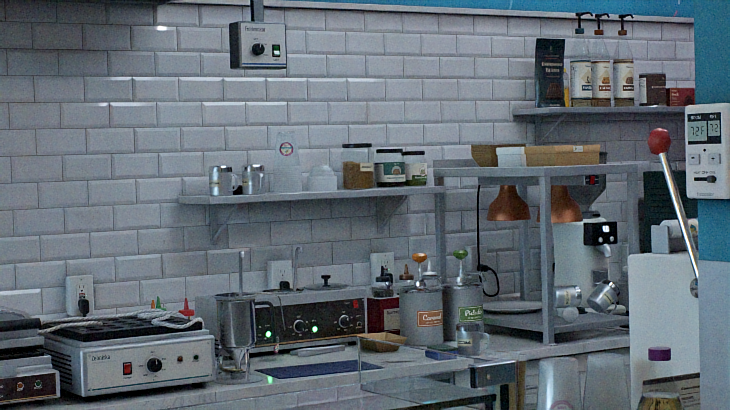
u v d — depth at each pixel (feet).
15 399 10.825
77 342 11.123
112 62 13.461
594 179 13.891
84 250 13.330
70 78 13.232
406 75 15.374
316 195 13.893
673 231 7.865
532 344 13.687
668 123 17.606
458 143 15.789
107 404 10.989
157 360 11.260
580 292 14.305
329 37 14.814
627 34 17.195
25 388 10.868
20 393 10.846
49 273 13.140
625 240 17.235
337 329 13.816
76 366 11.079
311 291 13.852
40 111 13.070
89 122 13.340
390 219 15.288
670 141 7.508
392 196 15.290
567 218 14.094
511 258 16.230
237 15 14.204
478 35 15.933
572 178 13.982
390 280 15.023
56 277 13.179
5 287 12.909
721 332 6.064
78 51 13.275
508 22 16.164
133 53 13.583
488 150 14.879
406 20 15.361
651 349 6.715
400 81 15.329
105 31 13.417
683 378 7.242
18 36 12.943
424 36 15.501
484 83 15.974
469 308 14.067
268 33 11.428
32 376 10.897
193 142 13.950
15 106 12.937
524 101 16.315
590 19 16.861
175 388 11.667
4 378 10.775
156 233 13.741
